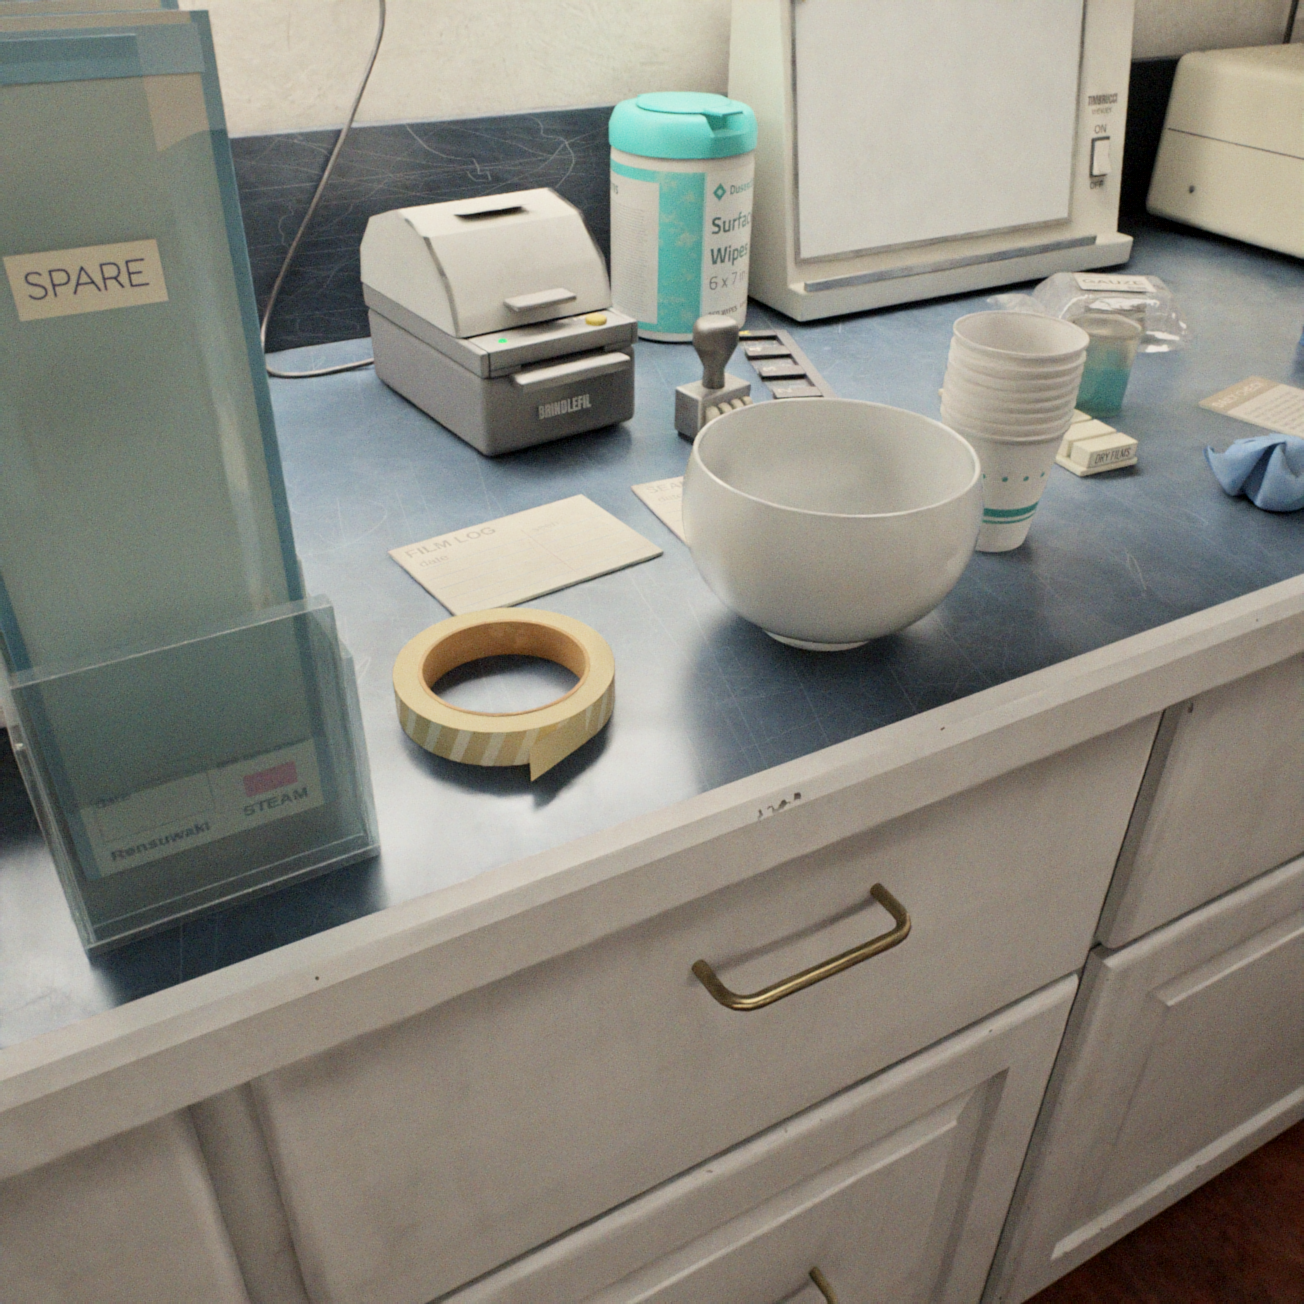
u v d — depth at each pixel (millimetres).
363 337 962
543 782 511
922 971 681
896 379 905
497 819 492
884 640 607
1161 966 850
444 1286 597
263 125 866
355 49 872
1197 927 849
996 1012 776
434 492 736
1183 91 1197
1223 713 707
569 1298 665
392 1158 527
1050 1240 1026
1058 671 587
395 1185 537
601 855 475
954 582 562
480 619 583
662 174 888
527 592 636
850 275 993
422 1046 500
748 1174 697
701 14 987
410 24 882
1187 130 1204
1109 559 680
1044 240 1110
